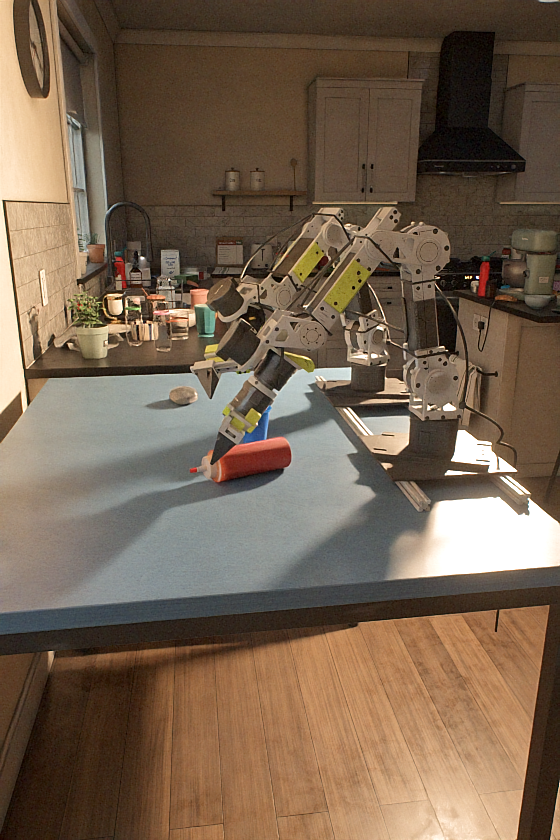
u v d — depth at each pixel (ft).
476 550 3.109
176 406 5.378
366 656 6.972
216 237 17.253
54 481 3.902
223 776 5.501
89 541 3.197
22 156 6.699
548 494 10.527
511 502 3.615
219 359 4.381
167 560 3.024
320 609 2.890
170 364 6.586
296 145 16.971
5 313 5.869
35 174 7.235
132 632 2.785
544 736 3.322
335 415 5.139
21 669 5.914
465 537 3.232
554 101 16.356
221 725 6.044
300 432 4.750
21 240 6.424
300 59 16.380
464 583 2.922
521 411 11.212
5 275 5.917
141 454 4.328
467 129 16.429
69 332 7.502
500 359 10.968
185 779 5.473
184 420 5.022
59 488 3.804
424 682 6.589
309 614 2.889
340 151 16.084
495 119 17.387
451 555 3.064
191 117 16.458
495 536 3.241
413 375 3.868
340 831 5.014
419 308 3.700
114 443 4.532
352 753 5.731
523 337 10.812
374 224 3.723
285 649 7.084
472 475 3.782
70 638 2.750
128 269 13.395
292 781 5.452
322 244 4.701
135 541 3.197
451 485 3.838
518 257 17.857
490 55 16.050
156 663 6.869
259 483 3.869
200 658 6.944
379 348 5.295
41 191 7.495
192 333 8.221
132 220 16.984
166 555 3.067
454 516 3.452
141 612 2.726
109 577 2.885
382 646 7.131
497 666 6.817
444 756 5.699
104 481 3.901
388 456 3.994
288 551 3.102
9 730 5.443
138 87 16.106
